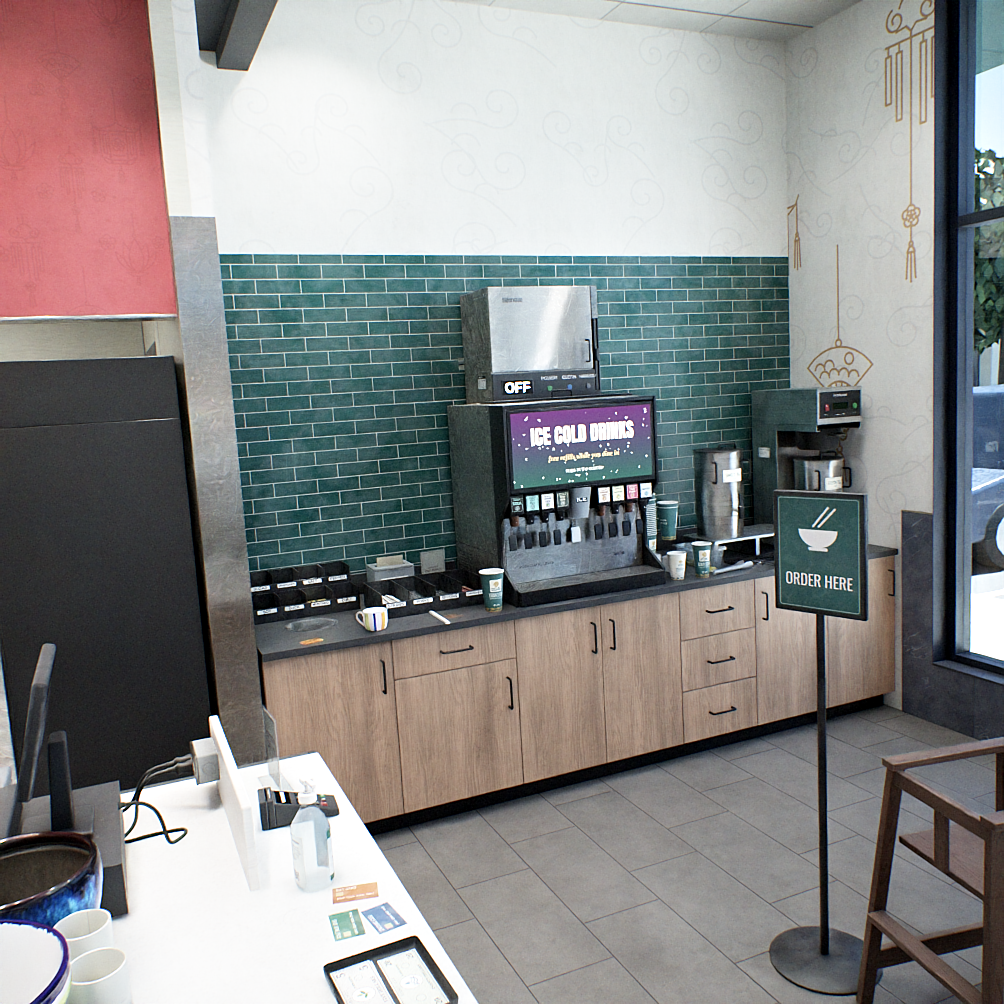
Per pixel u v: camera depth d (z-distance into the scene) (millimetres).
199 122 3107
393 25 4135
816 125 4859
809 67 4862
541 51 4437
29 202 3012
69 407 3057
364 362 4228
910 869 3239
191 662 3296
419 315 4314
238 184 3931
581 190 4595
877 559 4603
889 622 4679
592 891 3218
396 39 4147
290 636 3604
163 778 3295
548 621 3868
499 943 2948
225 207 3918
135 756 3249
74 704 3151
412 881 3355
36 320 3069
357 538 4295
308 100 4016
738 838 3527
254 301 4004
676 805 3831
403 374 4310
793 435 4918
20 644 3065
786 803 3791
